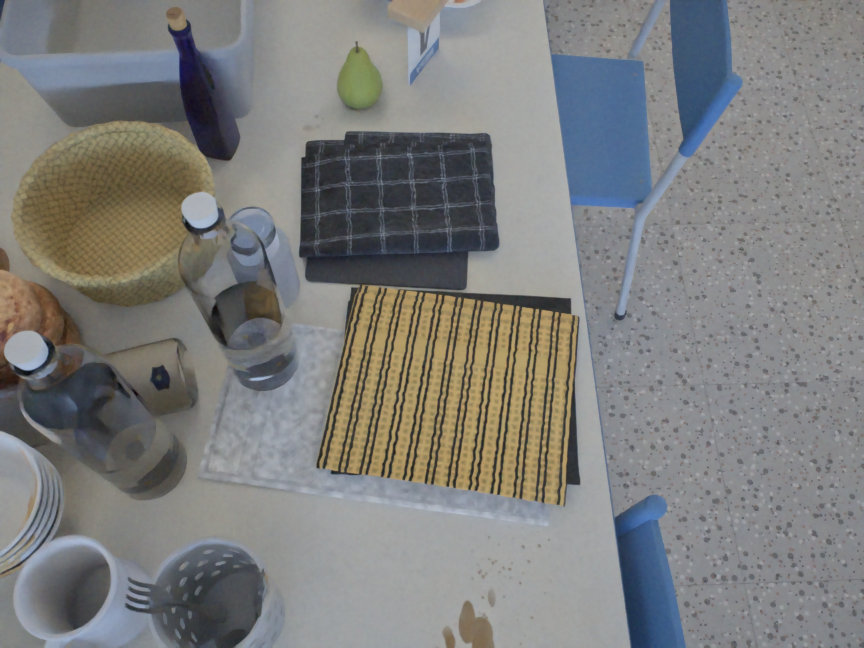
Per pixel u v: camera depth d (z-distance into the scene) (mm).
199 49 911
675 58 1245
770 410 1562
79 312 915
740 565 1429
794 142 1864
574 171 1346
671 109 1904
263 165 1013
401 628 768
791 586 1413
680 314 1655
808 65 1974
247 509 817
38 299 829
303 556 797
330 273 940
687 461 1513
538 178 1011
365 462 821
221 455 838
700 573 1420
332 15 1134
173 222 965
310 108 1057
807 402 1571
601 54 1980
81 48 1093
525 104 1066
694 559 1431
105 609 658
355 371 869
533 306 924
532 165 1020
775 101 1920
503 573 792
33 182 889
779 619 1387
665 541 1445
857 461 1518
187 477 831
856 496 1488
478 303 917
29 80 943
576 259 958
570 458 836
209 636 758
